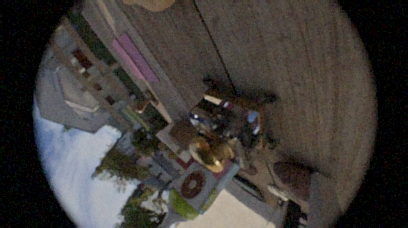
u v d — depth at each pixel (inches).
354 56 3.06
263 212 31.42
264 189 16.68
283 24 3.80
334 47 3.30
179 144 15.71
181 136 15.54
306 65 4.17
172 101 16.01
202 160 6.49
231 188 39.05
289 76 4.84
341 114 4.37
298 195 7.12
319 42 3.49
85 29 158.18
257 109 6.07
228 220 33.59
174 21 6.70
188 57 8.09
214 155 6.35
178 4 5.77
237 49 5.51
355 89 3.56
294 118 6.00
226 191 38.96
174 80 11.63
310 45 3.70
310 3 3.00
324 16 2.99
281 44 4.26
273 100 5.70
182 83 11.03
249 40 4.90
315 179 3.69
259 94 6.43
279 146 8.24
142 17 8.17
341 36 3.01
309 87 4.59
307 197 6.75
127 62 16.72
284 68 4.76
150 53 10.99
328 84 4.07
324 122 5.07
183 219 9.09
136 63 14.67
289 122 6.37
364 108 3.65
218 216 35.19
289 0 3.27
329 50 3.44
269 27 4.13
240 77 6.47
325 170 6.83
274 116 6.78
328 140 5.48
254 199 34.64
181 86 11.55
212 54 6.66
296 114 5.78
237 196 37.03
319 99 4.62
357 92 3.56
